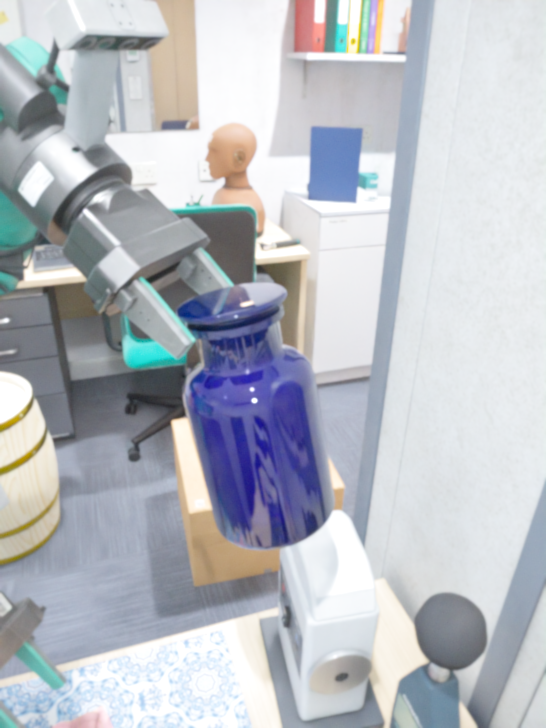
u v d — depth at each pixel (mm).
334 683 602
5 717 482
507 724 626
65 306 2506
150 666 719
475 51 525
